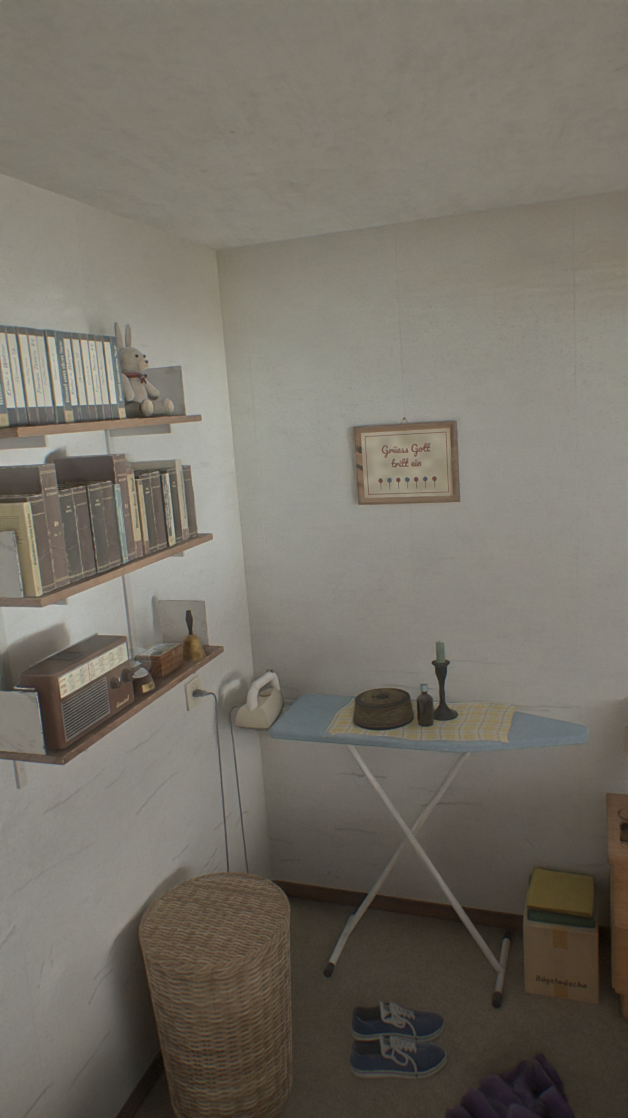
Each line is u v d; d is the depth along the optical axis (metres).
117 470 1.778
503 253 2.378
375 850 2.914
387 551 2.677
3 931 1.699
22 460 1.766
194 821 2.502
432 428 2.537
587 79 1.416
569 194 2.250
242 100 1.399
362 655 2.781
